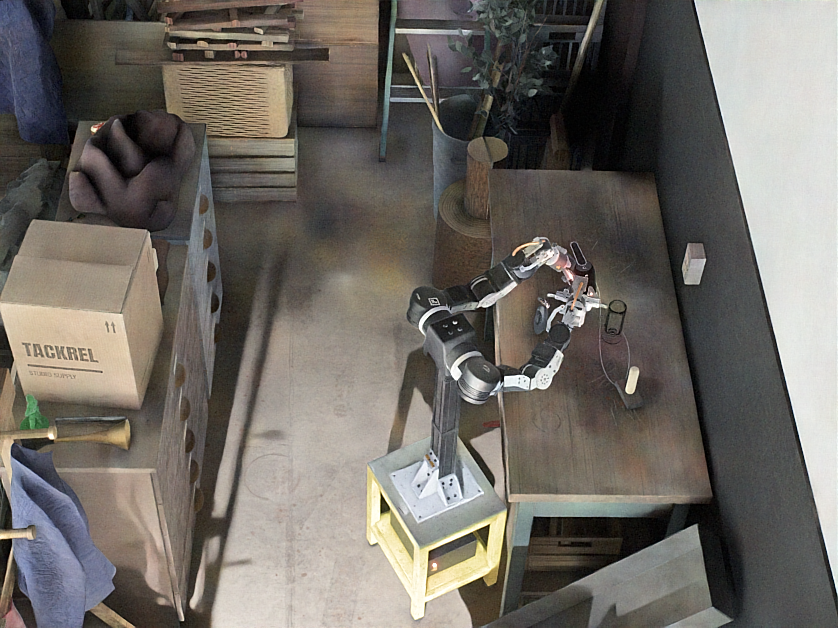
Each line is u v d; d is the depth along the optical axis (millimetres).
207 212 4999
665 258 4685
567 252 4684
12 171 5762
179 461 4379
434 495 4436
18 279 3769
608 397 4268
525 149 6296
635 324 4477
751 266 3594
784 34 3368
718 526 4054
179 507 4395
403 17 6104
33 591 3638
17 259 3809
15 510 3446
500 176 4926
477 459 5132
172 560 4272
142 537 4159
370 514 4706
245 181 5905
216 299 5167
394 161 6220
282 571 4776
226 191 5943
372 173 6160
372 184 6112
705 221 4274
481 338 5533
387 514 4774
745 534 3760
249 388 5310
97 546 4191
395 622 4663
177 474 4339
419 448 4570
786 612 3377
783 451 3423
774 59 3450
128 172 4553
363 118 6319
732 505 3900
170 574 4355
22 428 3962
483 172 5208
